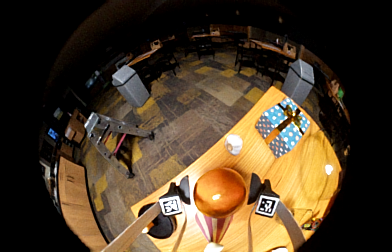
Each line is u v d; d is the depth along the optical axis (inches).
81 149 67.02
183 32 194.88
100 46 103.87
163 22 182.39
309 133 8.76
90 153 58.01
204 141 44.12
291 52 27.79
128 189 37.84
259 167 9.43
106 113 82.35
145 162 44.18
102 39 74.86
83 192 29.76
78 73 110.05
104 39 83.07
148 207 8.60
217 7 87.51
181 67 89.93
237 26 110.53
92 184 41.18
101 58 149.13
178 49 149.78
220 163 10.80
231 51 101.97
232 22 109.97
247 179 9.15
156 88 76.40
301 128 6.94
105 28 42.93
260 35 81.01
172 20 189.98
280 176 8.00
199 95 60.09
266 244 3.41
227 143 10.12
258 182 3.04
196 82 68.57
